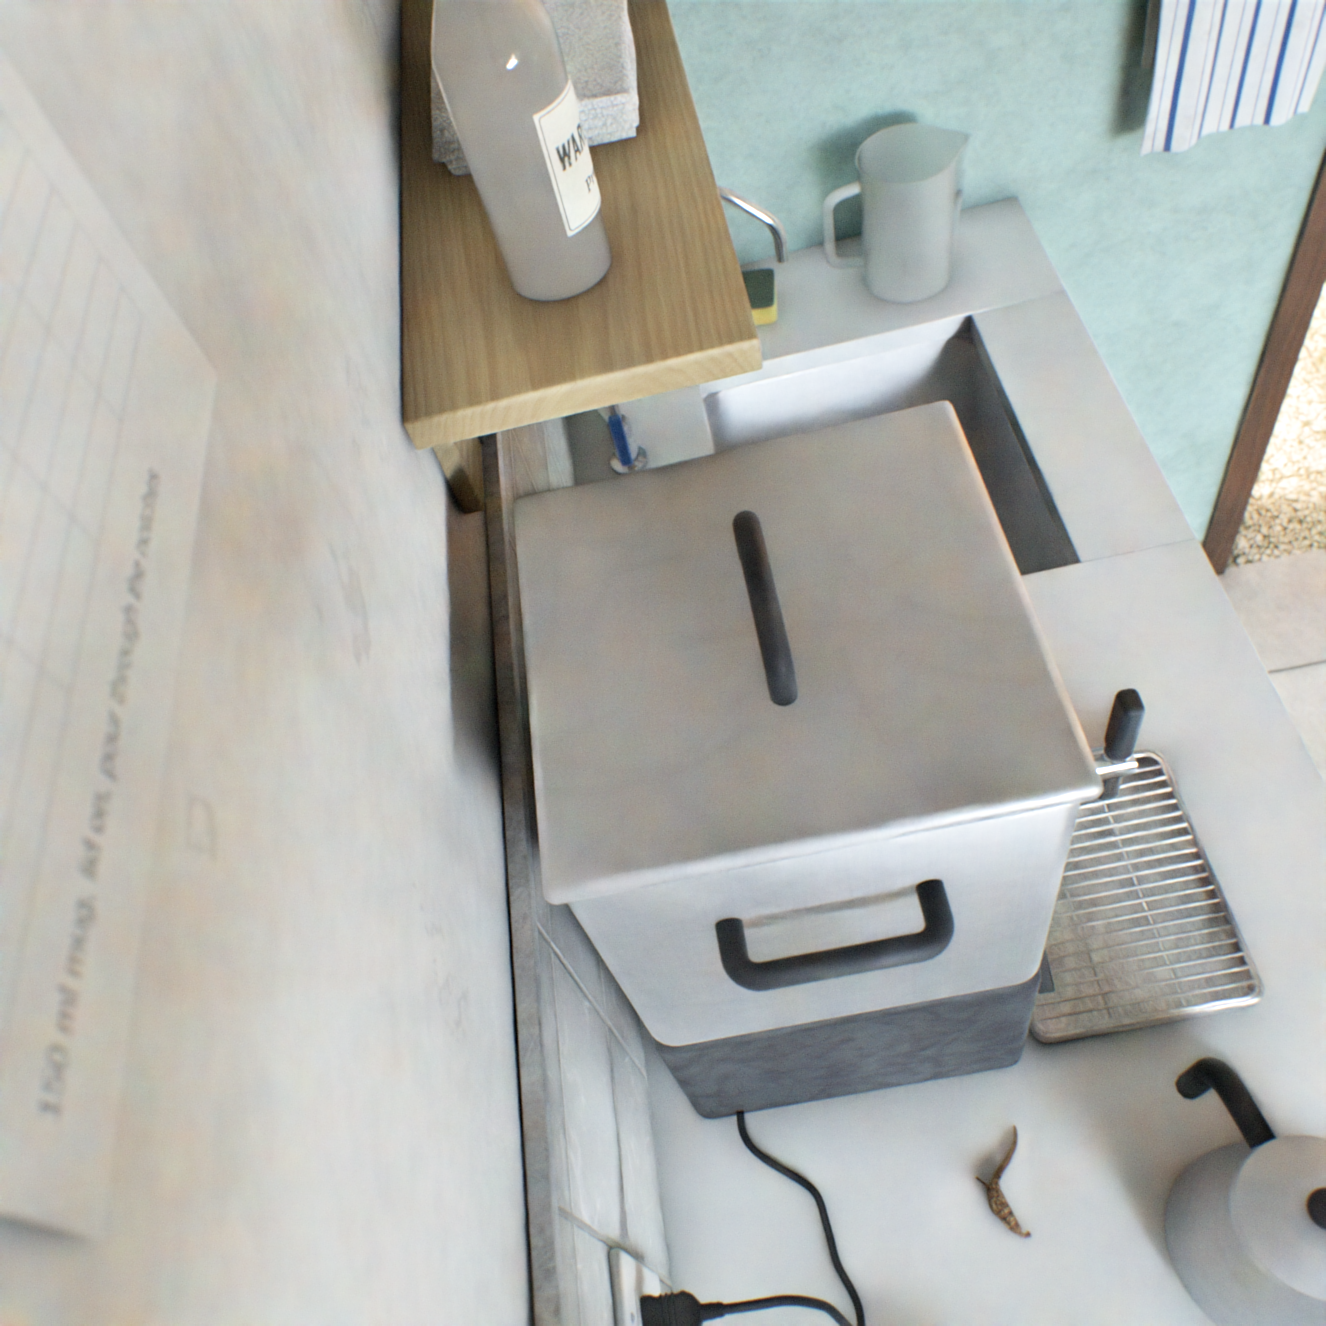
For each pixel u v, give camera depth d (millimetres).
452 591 677
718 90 1285
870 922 602
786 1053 773
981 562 582
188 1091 292
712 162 1354
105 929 266
